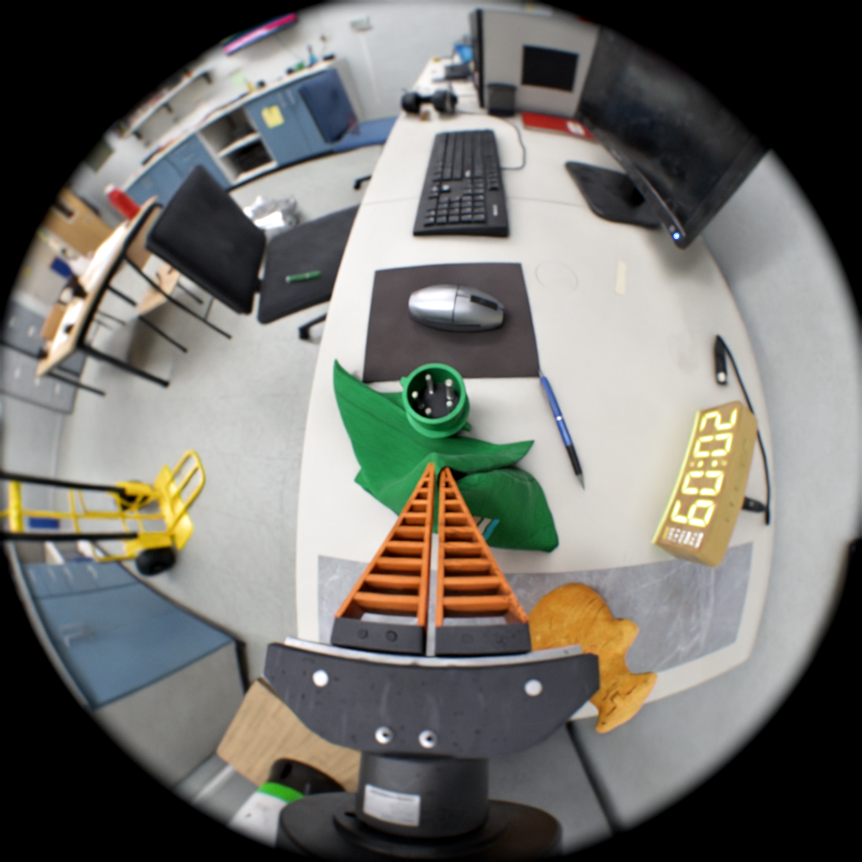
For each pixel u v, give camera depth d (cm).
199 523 111.9
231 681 78.5
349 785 22.4
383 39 78.0
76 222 94.8
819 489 14.3
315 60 81.6
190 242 45.5
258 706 27.1
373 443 28.3
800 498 17.8
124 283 190.6
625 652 14.4
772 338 23.1
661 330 29.9
